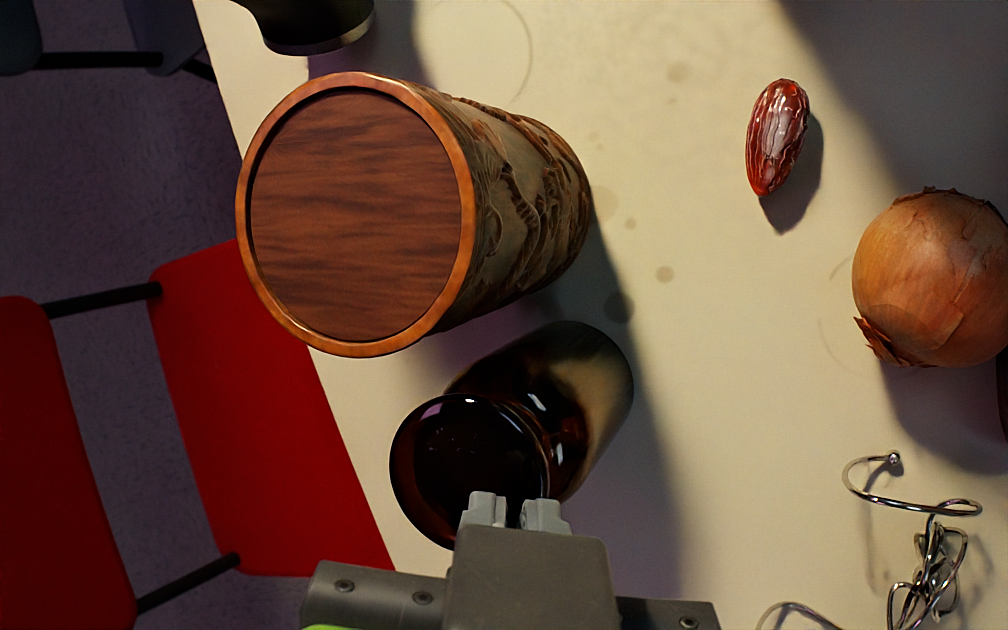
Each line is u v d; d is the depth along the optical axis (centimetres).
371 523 79.5
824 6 28.5
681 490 34.7
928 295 22.4
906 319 23.4
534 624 11.5
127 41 146.3
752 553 33.5
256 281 25.4
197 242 144.3
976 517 28.5
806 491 32.0
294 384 81.1
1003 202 26.4
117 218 154.5
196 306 86.1
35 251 171.1
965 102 26.5
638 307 34.4
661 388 34.5
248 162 24.8
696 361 33.5
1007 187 26.2
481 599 12.1
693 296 33.2
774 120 28.1
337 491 80.9
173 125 143.0
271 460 84.5
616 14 32.6
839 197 29.7
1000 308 21.4
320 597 14.6
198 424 89.1
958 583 27.7
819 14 28.7
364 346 23.8
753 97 30.6
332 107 23.3
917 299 22.8
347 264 23.9
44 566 68.0
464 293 22.9
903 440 29.7
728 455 33.5
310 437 81.3
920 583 25.5
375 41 38.2
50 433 72.2
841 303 30.3
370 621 14.1
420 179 22.3
